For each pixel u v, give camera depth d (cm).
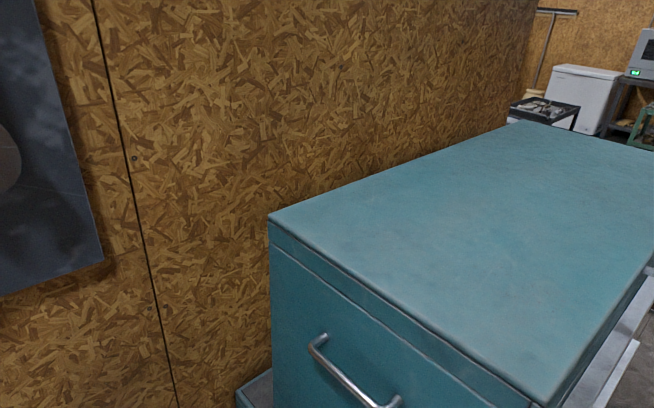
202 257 71.5
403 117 95.3
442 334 43.6
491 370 40.2
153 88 54.7
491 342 42.4
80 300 59.6
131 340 68.4
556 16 605.7
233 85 62.5
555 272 53.4
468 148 93.0
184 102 58.3
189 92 58.2
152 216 62.0
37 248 51.0
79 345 62.3
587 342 43.1
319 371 66.6
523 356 41.0
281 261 64.7
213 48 58.1
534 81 650.5
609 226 64.7
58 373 61.8
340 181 88.9
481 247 57.8
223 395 90.9
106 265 60.1
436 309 46.3
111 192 56.4
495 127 131.0
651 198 74.3
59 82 47.4
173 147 59.9
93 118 51.3
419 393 49.5
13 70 42.6
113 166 55.2
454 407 45.7
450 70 100.8
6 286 50.3
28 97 44.4
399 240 58.4
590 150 95.5
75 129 50.4
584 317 46.3
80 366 63.9
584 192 75.3
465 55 102.6
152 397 76.7
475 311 46.3
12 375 57.2
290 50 66.9
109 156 54.4
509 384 39.4
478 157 88.4
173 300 71.0
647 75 511.6
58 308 57.8
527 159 88.6
